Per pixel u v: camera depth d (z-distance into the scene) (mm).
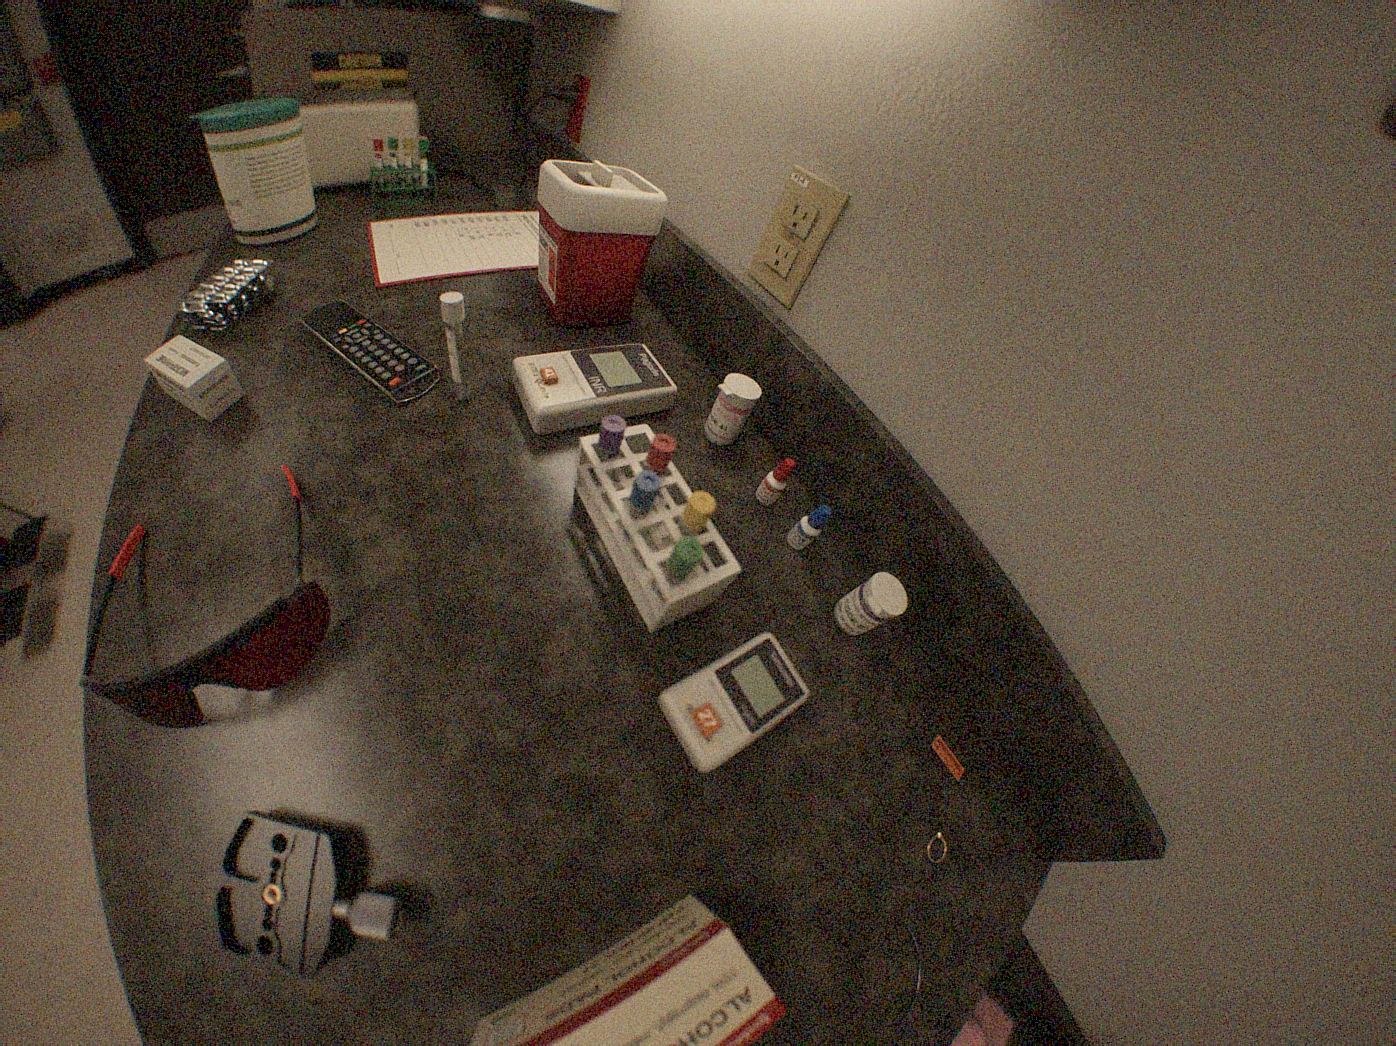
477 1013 116
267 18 294
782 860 204
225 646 132
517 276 454
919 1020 154
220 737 138
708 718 218
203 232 1374
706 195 389
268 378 264
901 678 303
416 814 163
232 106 232
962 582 278
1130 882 193
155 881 84
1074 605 225
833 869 207
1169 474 161
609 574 278
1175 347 141
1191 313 129
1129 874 194
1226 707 143
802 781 236
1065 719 225
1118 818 192
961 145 191
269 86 389
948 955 183
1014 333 215
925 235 237
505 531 270
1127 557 191
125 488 169
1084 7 96
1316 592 99
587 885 170
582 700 226
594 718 223
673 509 257
